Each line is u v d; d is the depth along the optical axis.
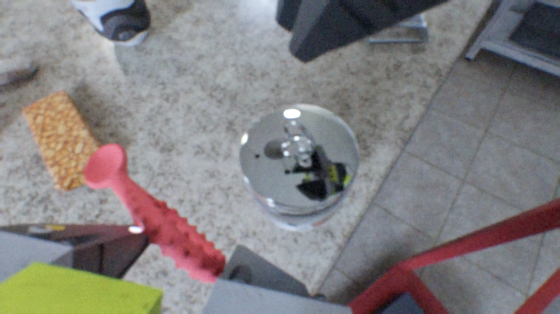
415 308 0.727
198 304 0.178
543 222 0.376
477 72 1.471
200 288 0.183
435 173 1.188
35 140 0.241
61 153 0.230
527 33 1.307
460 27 0.300
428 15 0.315
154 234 0.114
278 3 0.077
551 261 0.983
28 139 0.260
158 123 0.259
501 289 0.949
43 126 0.248
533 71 1.448
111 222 0.211
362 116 0.247
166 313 0.177
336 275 1.007
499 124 1.294
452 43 0.288
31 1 0.392
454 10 0.316
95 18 0.274
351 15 0.052
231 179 0.223
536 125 1.277
